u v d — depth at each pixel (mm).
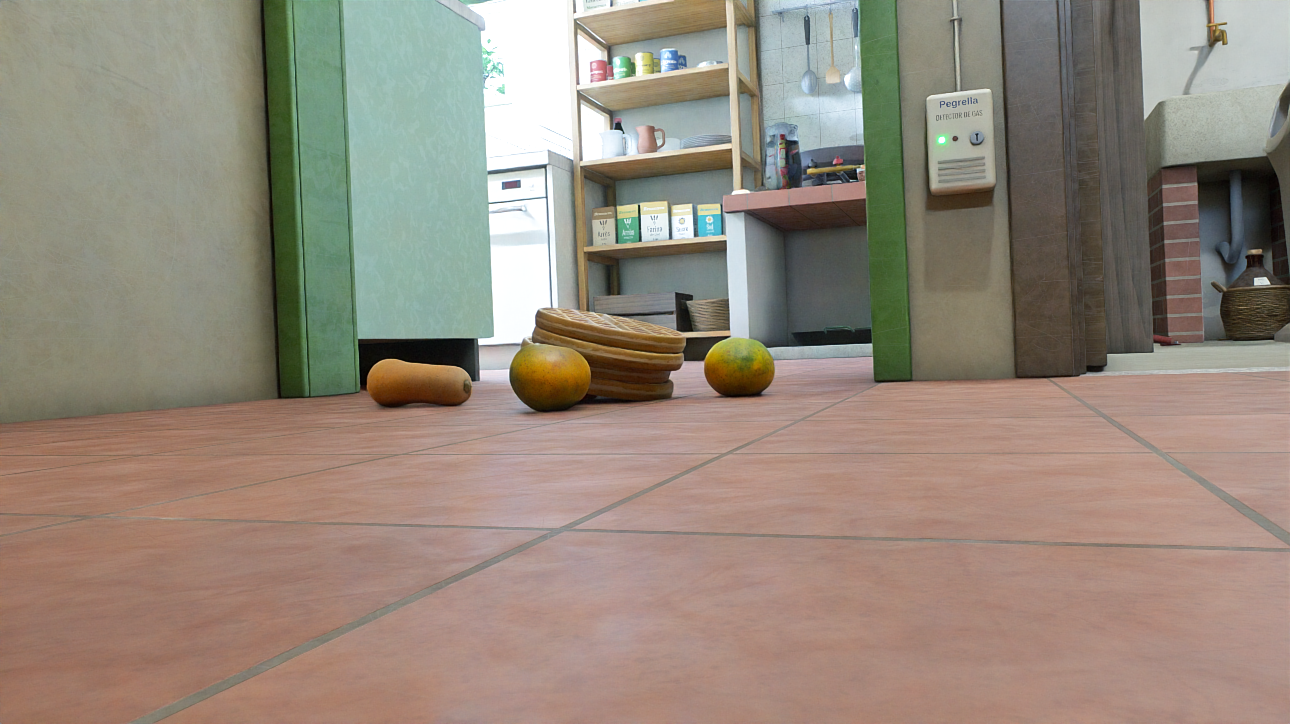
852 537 262
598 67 3892
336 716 146
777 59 3988
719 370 1010
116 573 256
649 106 4196
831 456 451
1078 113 1261
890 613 188
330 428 793
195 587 236
